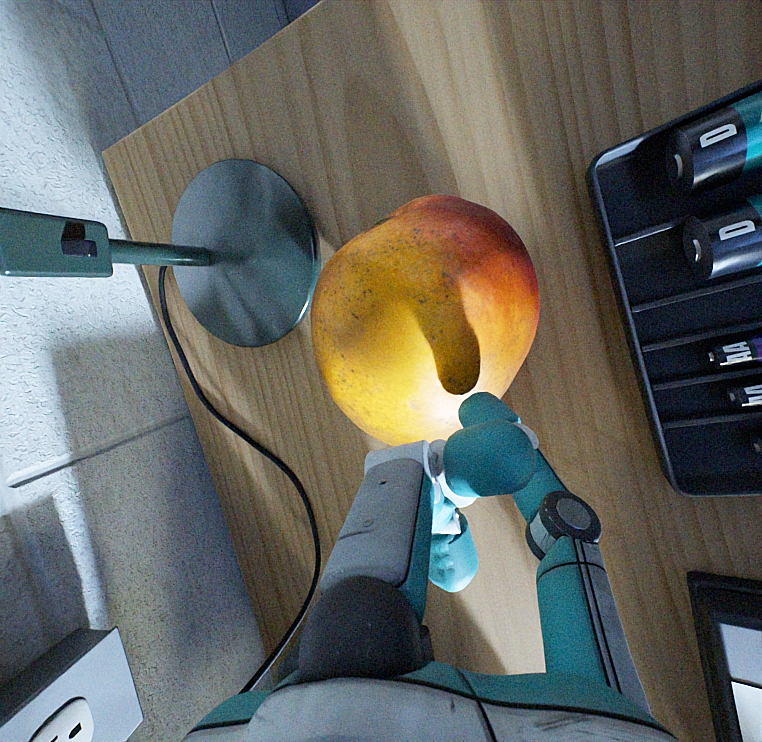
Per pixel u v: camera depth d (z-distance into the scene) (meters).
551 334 0.245
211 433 0.381
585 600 0.096
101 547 0.313
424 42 0.239
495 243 0.163
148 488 0.352
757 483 0.209
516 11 0.219
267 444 0.356
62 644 0.278
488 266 0.159
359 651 0.053
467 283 0.155
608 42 0.207
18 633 0.268
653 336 0.222
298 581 0.377
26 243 0.187
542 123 0.224
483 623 0.307
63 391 0.309
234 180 0.292
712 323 0.211
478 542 0.294
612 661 0.086
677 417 0.222
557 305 0.240
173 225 0.328
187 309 0.360
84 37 0.391
